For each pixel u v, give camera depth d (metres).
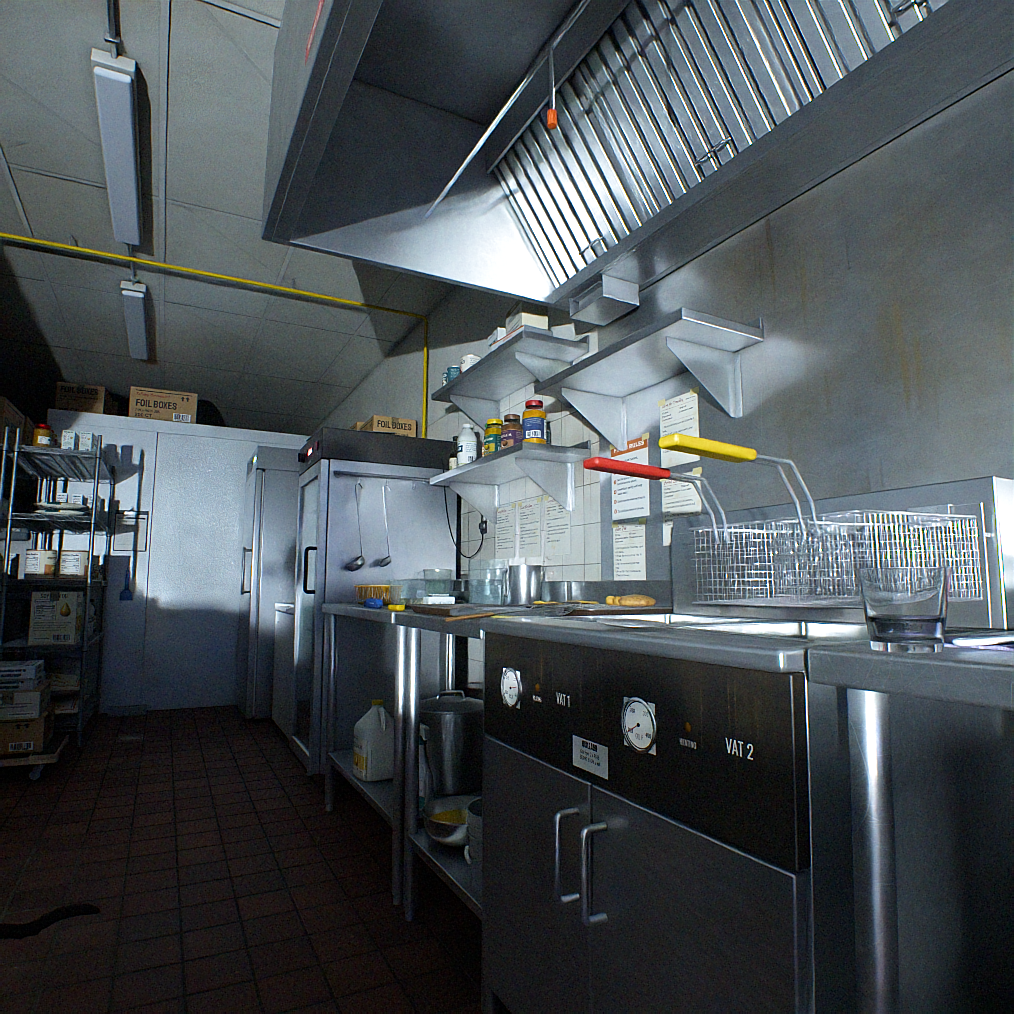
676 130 1.691
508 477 2.917
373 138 2.072
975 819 0.883
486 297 3.390
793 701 0.729
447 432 3.758
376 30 1.876
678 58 1.582
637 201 1.921
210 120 2.388
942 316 1.334
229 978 1.558
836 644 0.783
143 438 5.091
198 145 2.527
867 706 0.681
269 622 4.632
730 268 1.876
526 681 1.258
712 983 0.800
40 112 2.317
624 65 1.707
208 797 2.930
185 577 5.134
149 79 2.178
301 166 1.561
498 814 1.327
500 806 1.322
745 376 1.806
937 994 0.807
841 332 1.546
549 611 1.584
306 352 4.847
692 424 1.979
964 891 0.855
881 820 0.664
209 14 1.925
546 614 1.651
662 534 2.075
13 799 2.822
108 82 2.085
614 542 2.291
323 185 1.976
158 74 2.156
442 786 2.236
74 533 4.804
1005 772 0.932
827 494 1.557
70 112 2.323
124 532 4.944
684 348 1.755
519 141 2.116
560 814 1.063
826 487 1.561
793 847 0.713
